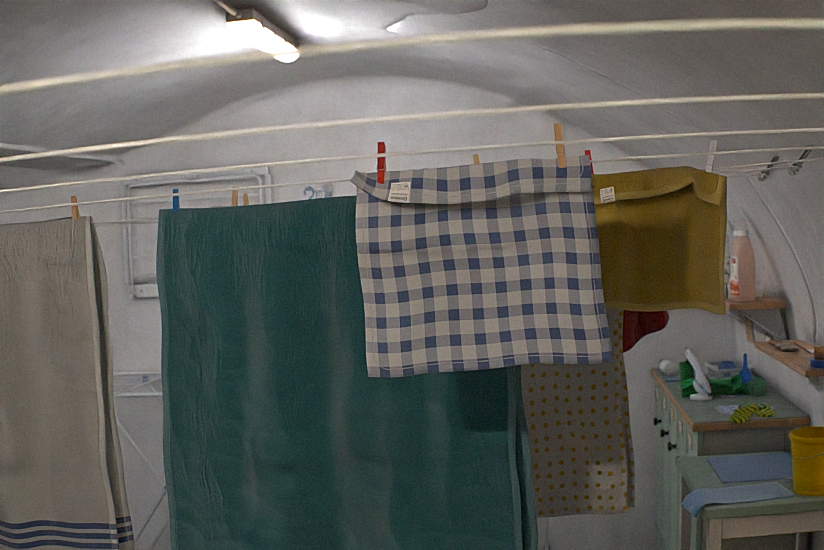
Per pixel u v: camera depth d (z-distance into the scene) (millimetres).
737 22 474
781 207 2709
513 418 1808
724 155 2866
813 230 2509
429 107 4559
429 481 1836
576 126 4453
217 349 1866
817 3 1269
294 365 1849
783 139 2176
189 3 2909
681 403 3519
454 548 1839
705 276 1762
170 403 1896
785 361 2674
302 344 1854
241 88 4404
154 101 4050
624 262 1782
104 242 4806
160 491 4837
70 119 3784
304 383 1860
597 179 1774
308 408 1866
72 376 1921
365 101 4597
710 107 2431
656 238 1793
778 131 1119
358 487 1852
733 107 2254
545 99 4032
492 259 1493
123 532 1965
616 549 4555
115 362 4830
